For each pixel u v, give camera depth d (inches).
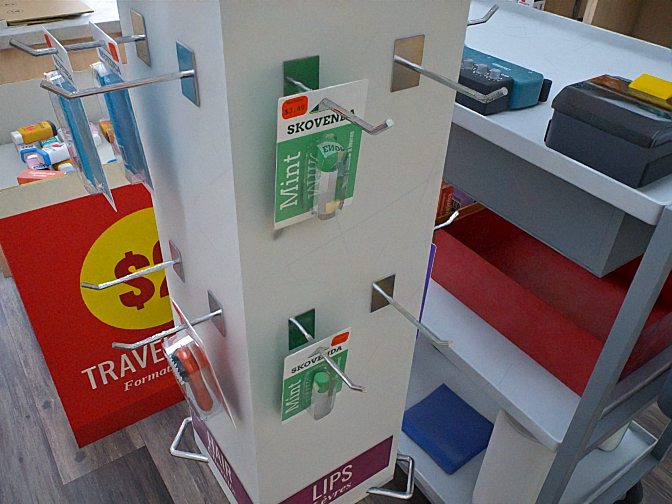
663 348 36.19
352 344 23.62
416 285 24.10
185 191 20.14
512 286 34.99
